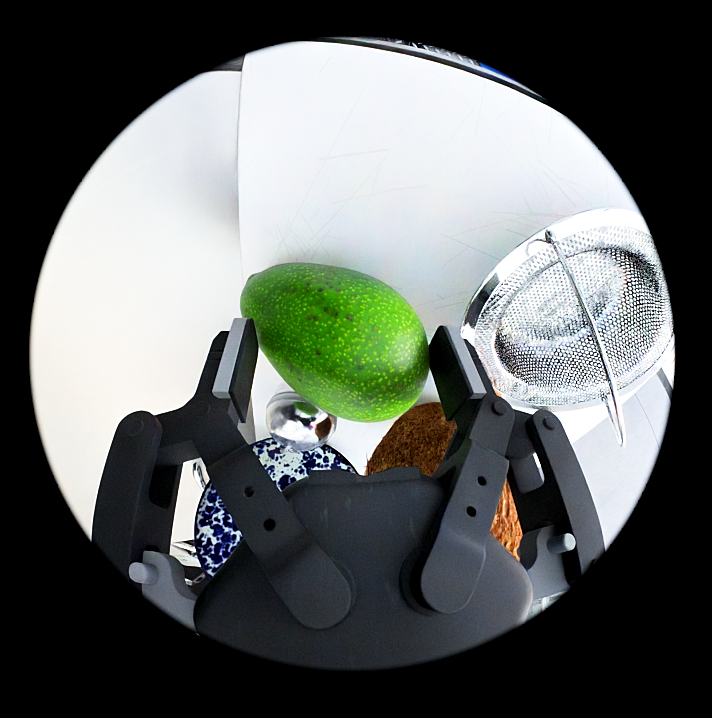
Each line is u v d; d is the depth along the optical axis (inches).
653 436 30.03
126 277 5.64
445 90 3.55
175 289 6.26
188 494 14.19
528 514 3.40
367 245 5.44
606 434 38.93
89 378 7.08
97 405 7.86
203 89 3.80
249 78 3.76
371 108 3.90
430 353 5.15
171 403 8.89
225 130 4.43
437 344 4.87
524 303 5.64
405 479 2.98
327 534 2.51
